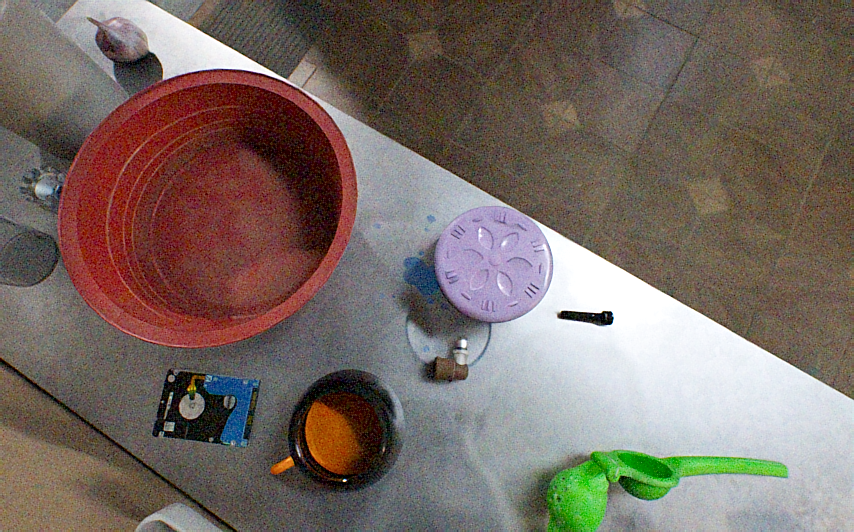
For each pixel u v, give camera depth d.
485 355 0.455
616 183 1.442
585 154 1.463
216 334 0.362
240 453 0.433
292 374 0.450
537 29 1.580
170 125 0.441
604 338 0.459
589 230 1.401
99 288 0.372
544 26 1.581
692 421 0.440
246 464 0.430
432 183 0.500
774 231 1.403
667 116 1.496
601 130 1.484
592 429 0.438
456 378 0.432
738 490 0.425
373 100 1.510
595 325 0.462
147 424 0.439
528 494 0.424
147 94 0.414
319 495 0.424
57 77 0.416
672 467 0.398
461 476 0.428
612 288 0.472
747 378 0.450
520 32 1.575
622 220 1.409
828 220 1.410
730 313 1.339
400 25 1.581
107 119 0.407
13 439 0.372
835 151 1.466
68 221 0.385
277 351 0.456
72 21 0.550
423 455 0.432
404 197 0.496
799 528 0.418
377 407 0.383
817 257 1.381
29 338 0.459
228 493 0.424
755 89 1.521
